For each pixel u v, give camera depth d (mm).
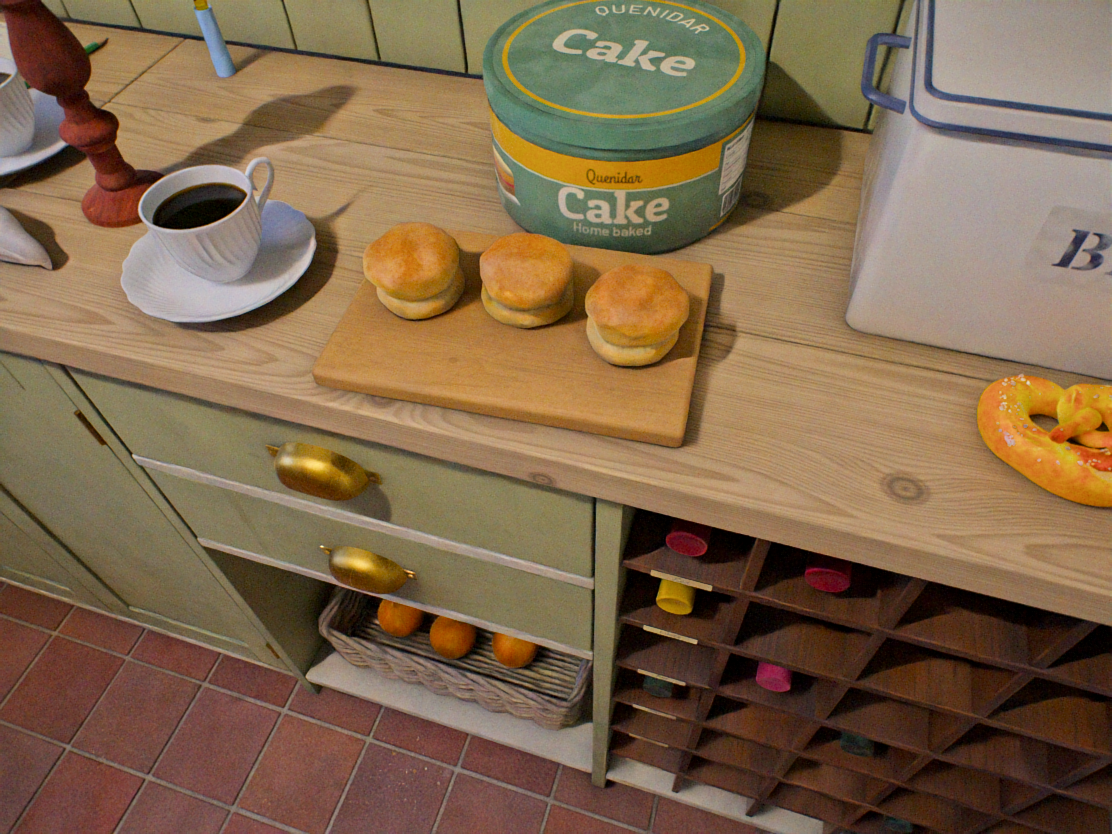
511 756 1252
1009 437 483
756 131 737
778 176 692
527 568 697
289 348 577
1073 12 467
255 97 799
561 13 647
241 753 1266
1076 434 486
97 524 1000
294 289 617
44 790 1239
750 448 510
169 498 836
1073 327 510
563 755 1170
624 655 815
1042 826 804
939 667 689
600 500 572
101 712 1313
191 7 853
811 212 659
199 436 697
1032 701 669
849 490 488
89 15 903
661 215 598
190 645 1382
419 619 1257
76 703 1324
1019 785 784
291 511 763
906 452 504
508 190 639
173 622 1253
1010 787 803
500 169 638
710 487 492
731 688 791
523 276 528
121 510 931
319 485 639
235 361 571
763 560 579
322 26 821
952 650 590
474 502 635
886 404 529
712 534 654
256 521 810
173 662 1364
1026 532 466
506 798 1214
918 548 463
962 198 467
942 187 465
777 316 584
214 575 991
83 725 1304
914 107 443
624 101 560
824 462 501
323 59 845
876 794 885
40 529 1074
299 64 839
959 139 441
